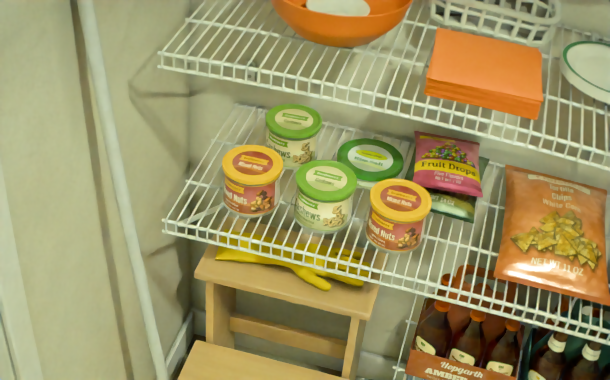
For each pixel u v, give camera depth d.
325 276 1.889
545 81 1.567
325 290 1.868
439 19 1.397
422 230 1.512
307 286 1.882
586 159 1.665
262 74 1.731
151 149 1.684
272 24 1.638
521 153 1.702
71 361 1.568
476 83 1.223
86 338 1.614
